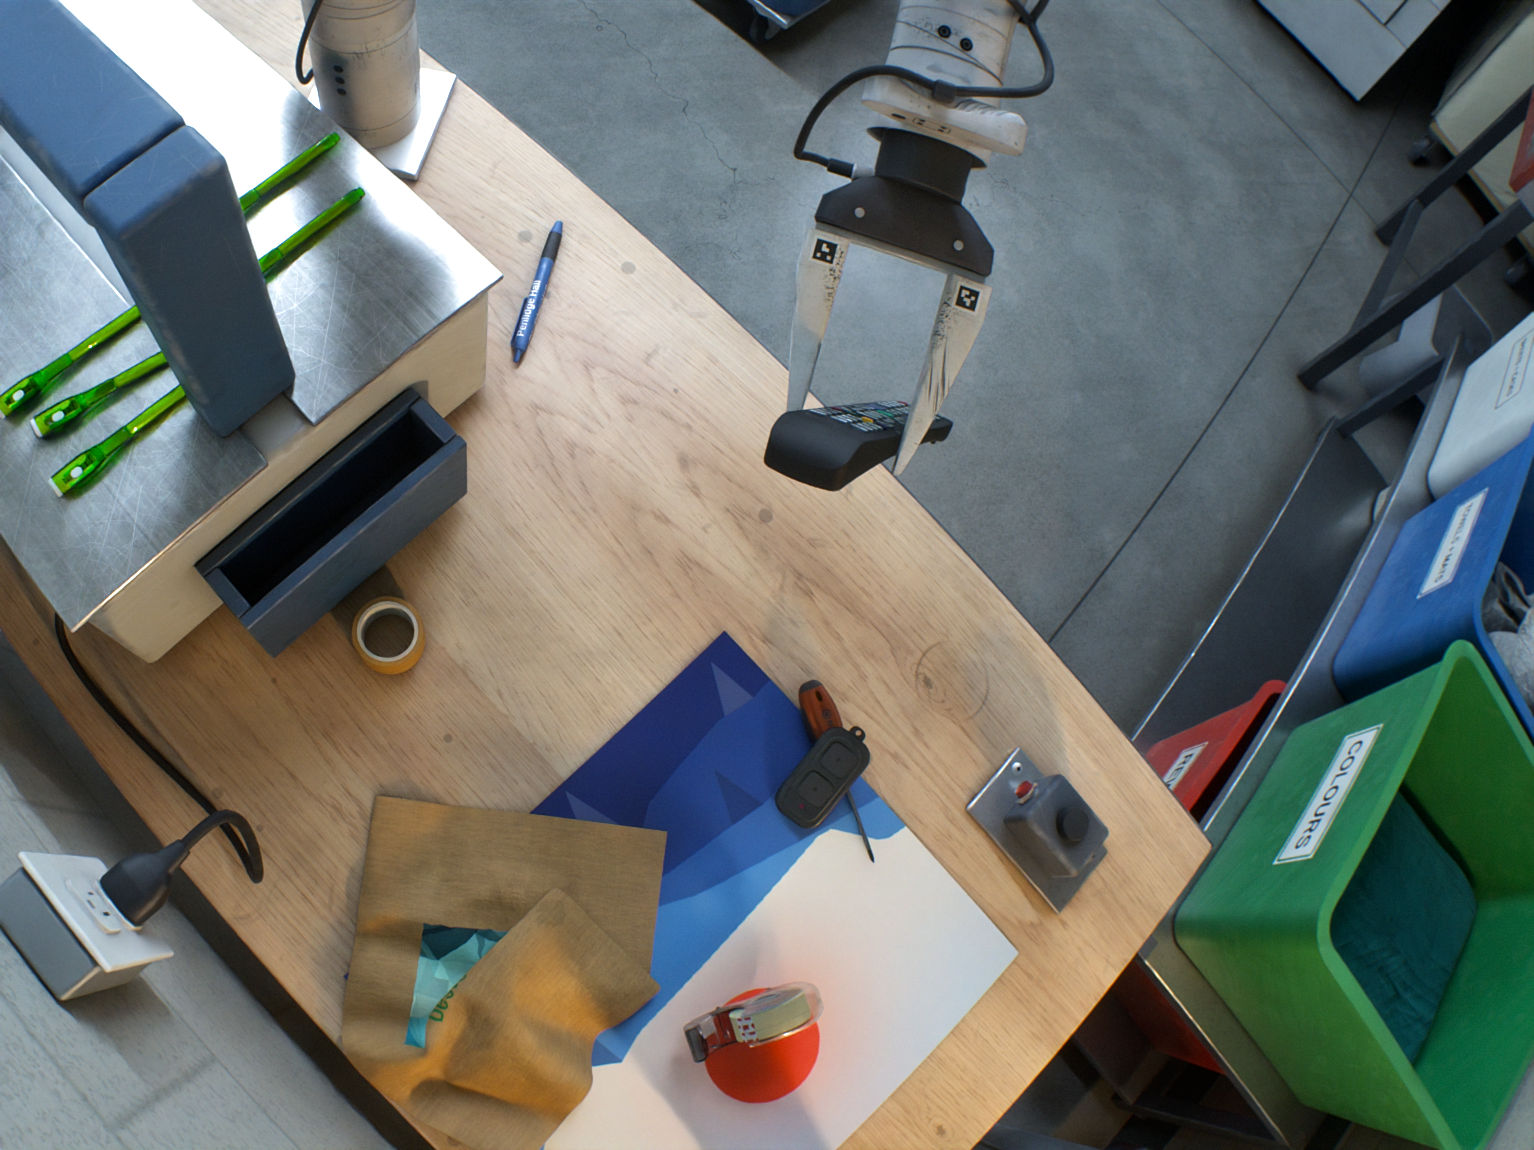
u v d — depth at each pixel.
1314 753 1.057
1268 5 2.128
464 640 0.824
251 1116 0.564
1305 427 1.837
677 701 0.812
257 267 0.553
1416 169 2.073
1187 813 0.793
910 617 0.833
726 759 0.801
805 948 0.764
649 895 0.772
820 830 0.787
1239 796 1.148
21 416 0.685
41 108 0.470
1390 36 1.843
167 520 0.667
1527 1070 0.749
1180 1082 1.448
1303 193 2.008
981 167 0.570
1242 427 1.831
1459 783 0.951
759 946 0.765
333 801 0.791
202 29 0.773
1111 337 1.871
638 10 2.045
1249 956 0.946
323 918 0.769
